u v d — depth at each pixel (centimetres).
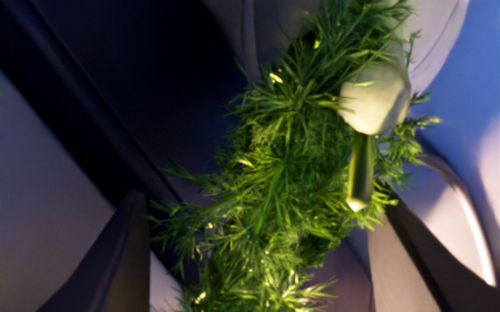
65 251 17.8
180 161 21.6
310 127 8.9
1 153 17.0
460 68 26.1
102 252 9.3
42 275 16.9
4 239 16.2
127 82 20.4
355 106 8.1
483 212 30.1
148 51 22.0
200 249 21.1
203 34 25.9
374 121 8.1
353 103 8.0
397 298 9.8
